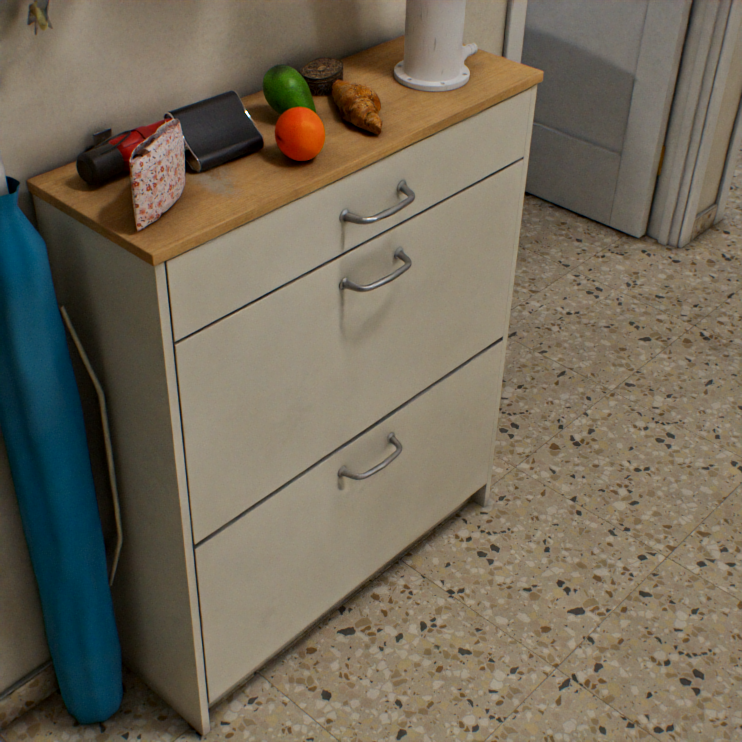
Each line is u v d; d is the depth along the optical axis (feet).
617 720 6.893
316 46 6.295
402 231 6.016
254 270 5.260
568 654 7.270
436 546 7.980
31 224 4.951
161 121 5.347
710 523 8.247
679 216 11.118
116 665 6.609
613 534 8.127
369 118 5.623
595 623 7.477
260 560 6.351
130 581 6.466
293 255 5.425
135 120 5.575
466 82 6.193
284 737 6.727
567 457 8.769
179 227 4.903
